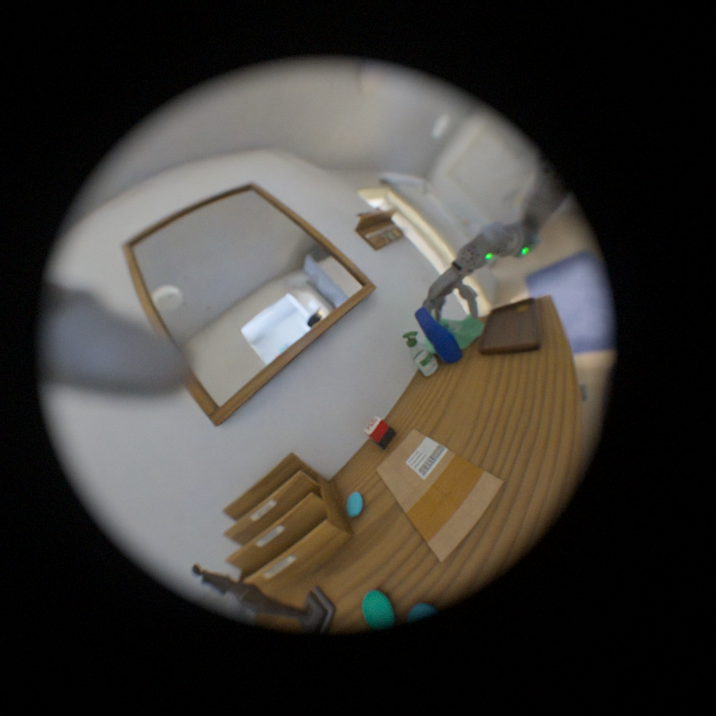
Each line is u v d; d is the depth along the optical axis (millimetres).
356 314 404
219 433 259
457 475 127
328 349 363
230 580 54
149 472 182
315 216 456
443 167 1486
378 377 383
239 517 197
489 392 179
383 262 485
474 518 75
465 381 241
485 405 171
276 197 435
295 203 450
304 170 533
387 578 70
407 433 261
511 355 181
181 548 145
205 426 253
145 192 289
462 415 195
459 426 184
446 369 315
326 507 174
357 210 532
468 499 95
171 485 193
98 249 211
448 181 1616
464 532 70
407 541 98
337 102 417
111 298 221
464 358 287
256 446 274
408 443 235
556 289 540
